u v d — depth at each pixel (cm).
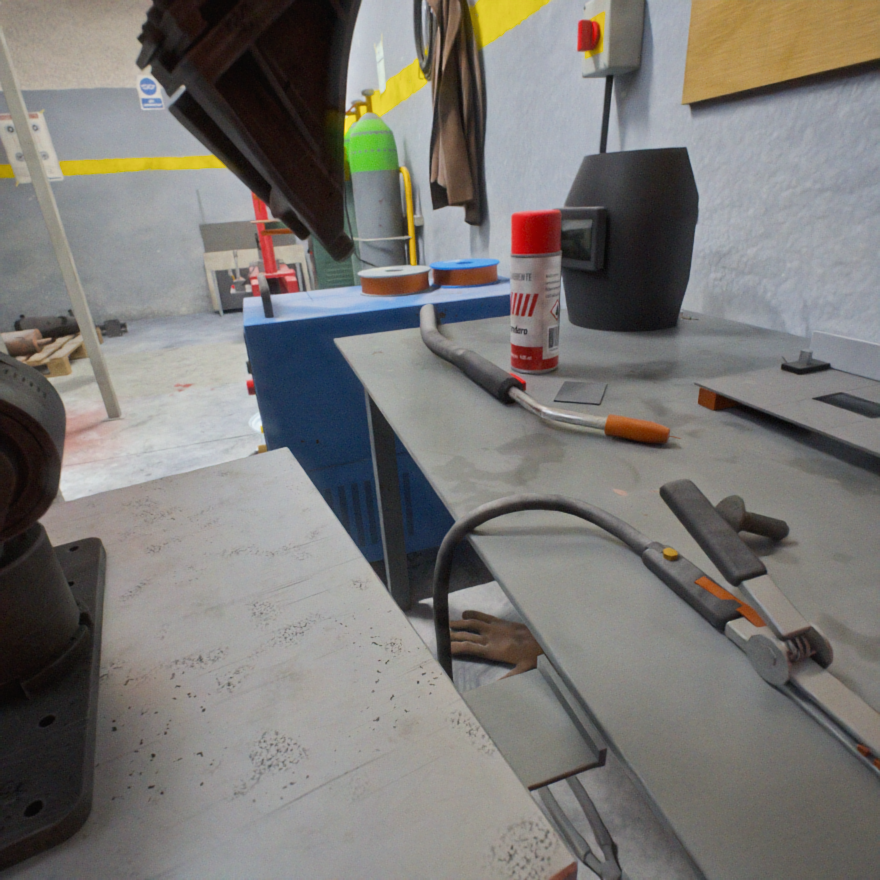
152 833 18.8
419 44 215.6
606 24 106.7
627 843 74.8
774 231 89.4
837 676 26.8
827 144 78.9
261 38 20.9
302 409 133.0
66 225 570.1
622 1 105.1
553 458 50.3
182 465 256.9
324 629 27.3
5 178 541.0
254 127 21.9
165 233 599.9
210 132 24.8
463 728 21.8
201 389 364.8
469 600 121.6
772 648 25.9
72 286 291.7
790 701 25.7
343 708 23.0
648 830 76.1
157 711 23.4
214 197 601.5
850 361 59.1
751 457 48.1
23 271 573.3
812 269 84.4
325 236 25.2
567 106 137.2
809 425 47.9
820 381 57.8
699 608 30.7
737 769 22.9
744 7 85.3
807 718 24.8
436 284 155.7
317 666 25.2
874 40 69.3
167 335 533.8
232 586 30.9
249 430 292.2
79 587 30.0
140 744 22.0
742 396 55.2
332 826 18.7
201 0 18.6
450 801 19.2
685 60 100.1
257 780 20.3
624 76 116.0
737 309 99.1
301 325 125.7
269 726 22.4
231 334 519.5
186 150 577.9
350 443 140.2
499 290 143.5
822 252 82.4
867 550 35.4
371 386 73.0
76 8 511.2
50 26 510.3
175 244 606.6
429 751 21.0
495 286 149.9
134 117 554.4
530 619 31.7
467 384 71.3
